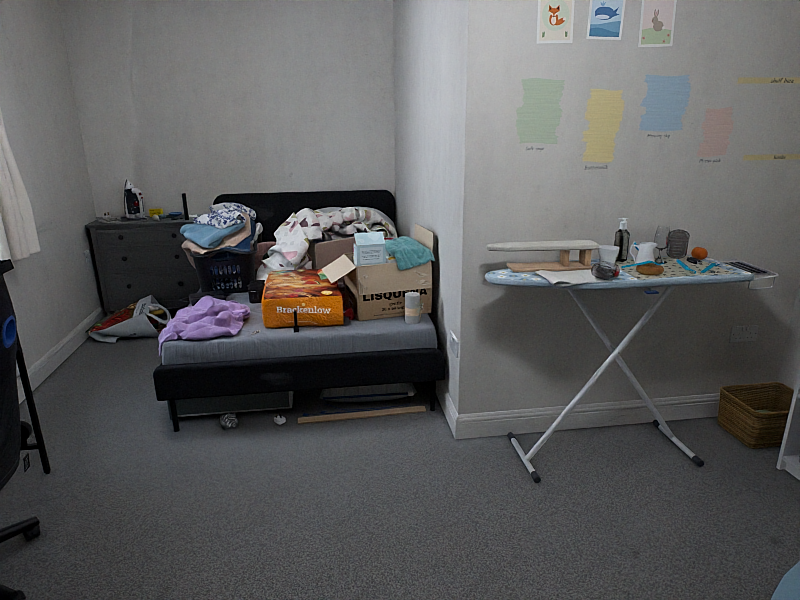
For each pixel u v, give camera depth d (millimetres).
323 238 3628
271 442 2699
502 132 2304
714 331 2752
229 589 1864
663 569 1930
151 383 3304
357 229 3835
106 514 2220
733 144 2465
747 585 1863
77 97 4026
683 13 2260
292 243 3396
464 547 2036
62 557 2005
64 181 3792
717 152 2465
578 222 2473
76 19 3878
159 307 4103
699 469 2468
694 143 2437
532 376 2683
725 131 2440
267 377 2713
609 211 2478
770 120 2455
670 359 2766
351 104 4307
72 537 2100
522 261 2492
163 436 2757
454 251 2585
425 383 3277
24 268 3232
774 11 2310
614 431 2768
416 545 2047
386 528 2132
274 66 4148
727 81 2373
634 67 2299
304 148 4357
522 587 1862
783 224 2623
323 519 2182
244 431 2794
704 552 2003
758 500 2269
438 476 2435
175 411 2766
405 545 2047
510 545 2043
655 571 1922
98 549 2040
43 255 3457
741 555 1989
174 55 4032
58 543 2071
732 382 2863
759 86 2400
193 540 2080
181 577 1914
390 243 2981
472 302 2519
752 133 2461
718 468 2474
